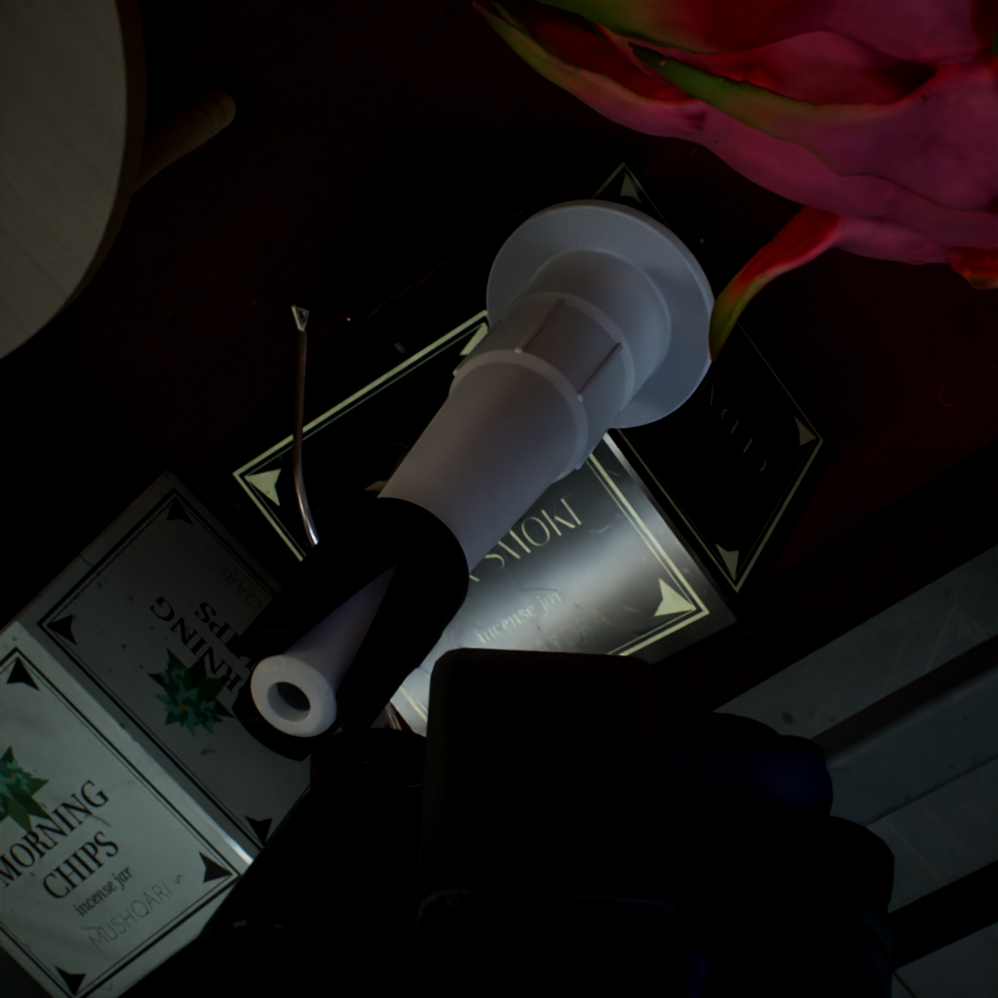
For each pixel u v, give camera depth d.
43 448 0.699
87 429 0.689
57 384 0.686
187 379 0.668
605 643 0.550
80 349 0.677
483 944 0.123
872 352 0.586
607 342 0.334
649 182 0.587
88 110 0.283
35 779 0.641
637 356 0.339
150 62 0.623
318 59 0.605
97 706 0.620
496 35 0.583
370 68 0.600
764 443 0.574
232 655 0.661
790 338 0.592
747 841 0.204
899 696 0.397
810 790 0.207
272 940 0.172
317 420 0.550
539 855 0.126
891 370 0.586
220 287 0.649
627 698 0.144
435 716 0.143
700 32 0.220
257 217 0.634
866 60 0.234
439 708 0.143
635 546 0.534
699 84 0.219
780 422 0.584
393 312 0.578
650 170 0.585
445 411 0.315
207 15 0.610
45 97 0.285
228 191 0.633
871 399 0.592
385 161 0.611
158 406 0.676
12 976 0.753
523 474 0.310
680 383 0.354
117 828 0.638
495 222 0.600
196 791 0.626
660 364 0.354
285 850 0.184
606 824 0.129
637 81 0.269
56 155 0.288
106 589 0.643
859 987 0.183
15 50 0.283
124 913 0.653
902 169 0.236
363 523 0.287
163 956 0.655
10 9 0.280
